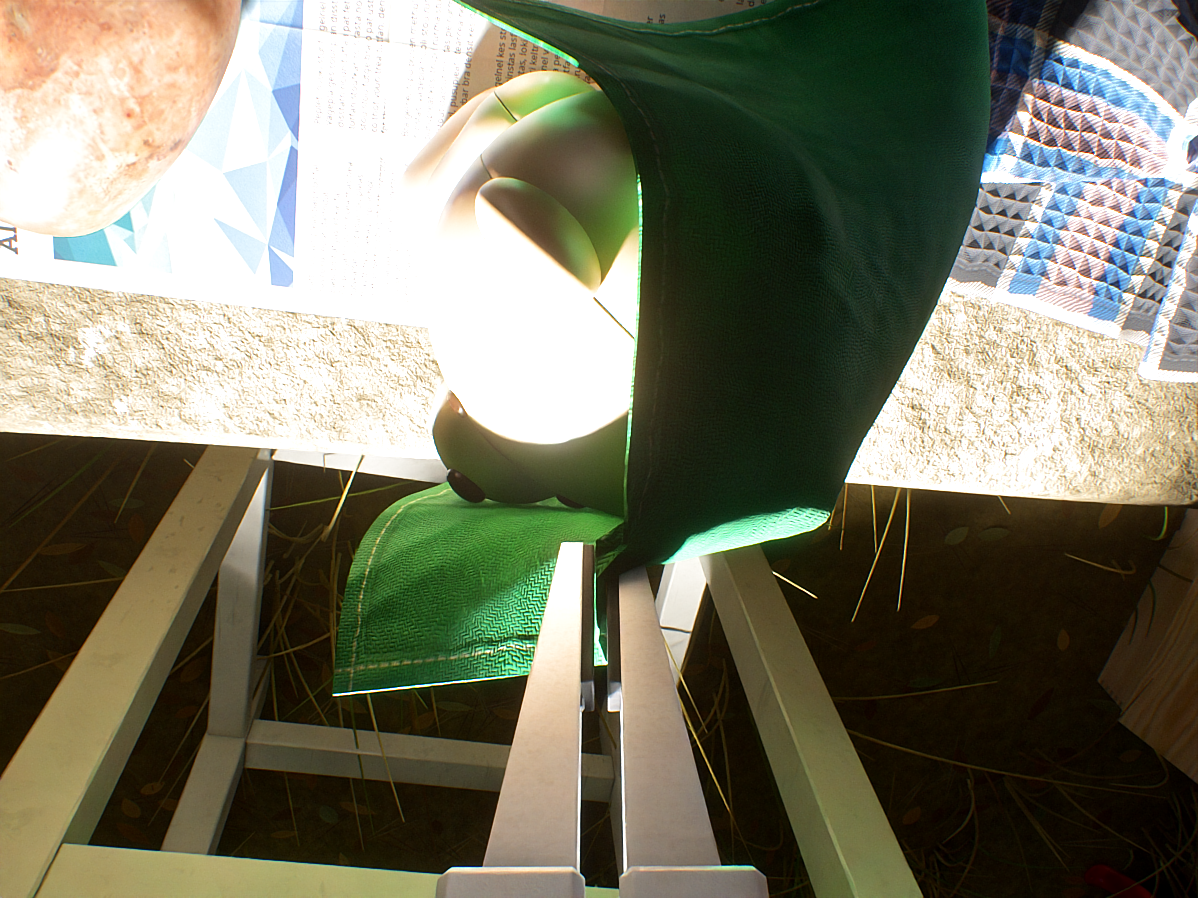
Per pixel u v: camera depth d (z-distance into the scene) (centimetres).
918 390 38.7
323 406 36.9
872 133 26.2
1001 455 40.1
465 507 23.4
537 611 19.5
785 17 29.2
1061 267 36.7
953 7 29.4
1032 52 32.7
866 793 61.0
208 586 72.3
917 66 28.5
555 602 17.0
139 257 34.1
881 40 28.9
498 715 131.5
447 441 23.6
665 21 32.6
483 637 20.0
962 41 29.2
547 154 19.7
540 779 13.9
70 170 28.0
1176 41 29.7
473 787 109.7
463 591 20.7
